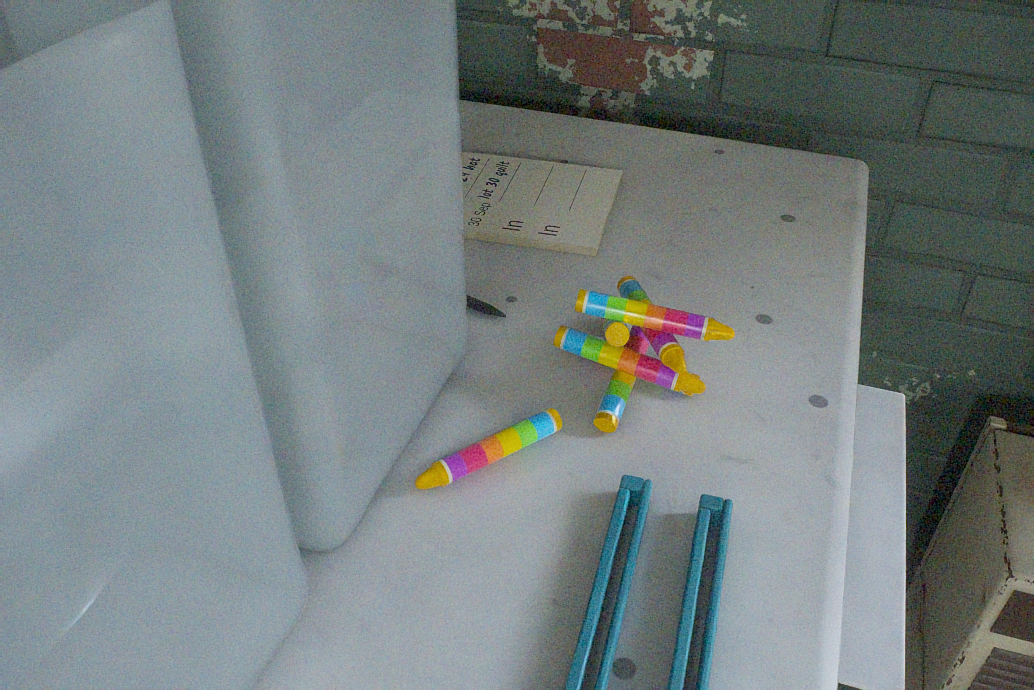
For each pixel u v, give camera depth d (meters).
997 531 0.902
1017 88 0.897
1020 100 0.900
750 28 0.952
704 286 0.668
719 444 0.533
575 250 0.702
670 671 0.397
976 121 0.928
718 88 1.005
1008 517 0.903
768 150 0.856
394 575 0.455
